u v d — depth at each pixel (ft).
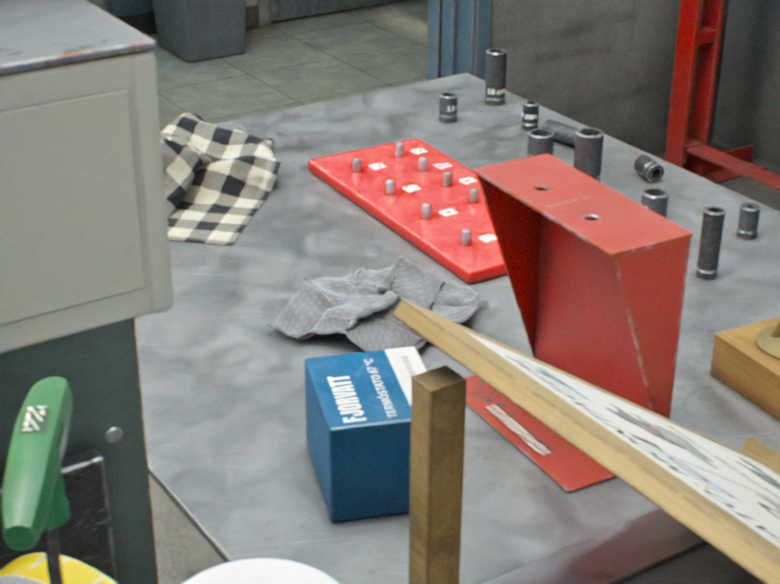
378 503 2.778
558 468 2.946
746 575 2.636
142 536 2.471
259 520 2.784
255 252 3.935
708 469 2.199
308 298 3.541
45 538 1.664
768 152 12.215
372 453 2.719
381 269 3.840
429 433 2.218
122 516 2.428
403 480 2.767
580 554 2.670
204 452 3.006
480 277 3.760
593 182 2.979
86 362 2.262
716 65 11.240
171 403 3.189
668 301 2.784
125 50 1.728
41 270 1.783
